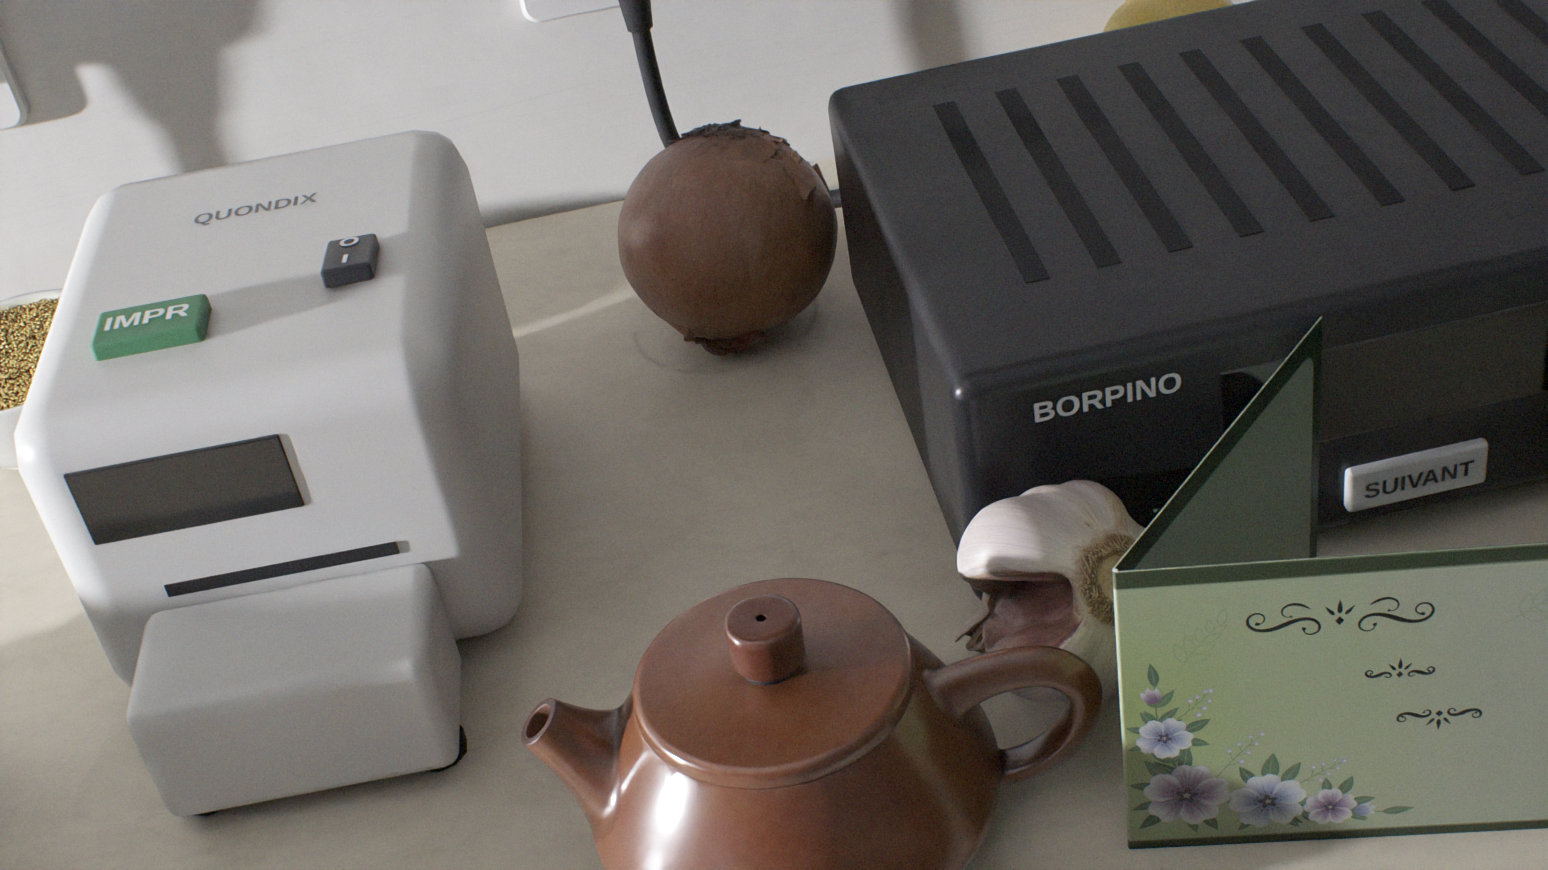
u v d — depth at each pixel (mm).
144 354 528
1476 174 543
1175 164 570
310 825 529
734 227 635
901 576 575
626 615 578
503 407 596
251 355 520
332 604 529
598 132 762
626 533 609
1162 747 460
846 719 453
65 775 558
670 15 739
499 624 564
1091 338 507
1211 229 540
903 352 581
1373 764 460
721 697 463
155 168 743
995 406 504
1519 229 519
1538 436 542
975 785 470
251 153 745
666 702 465
